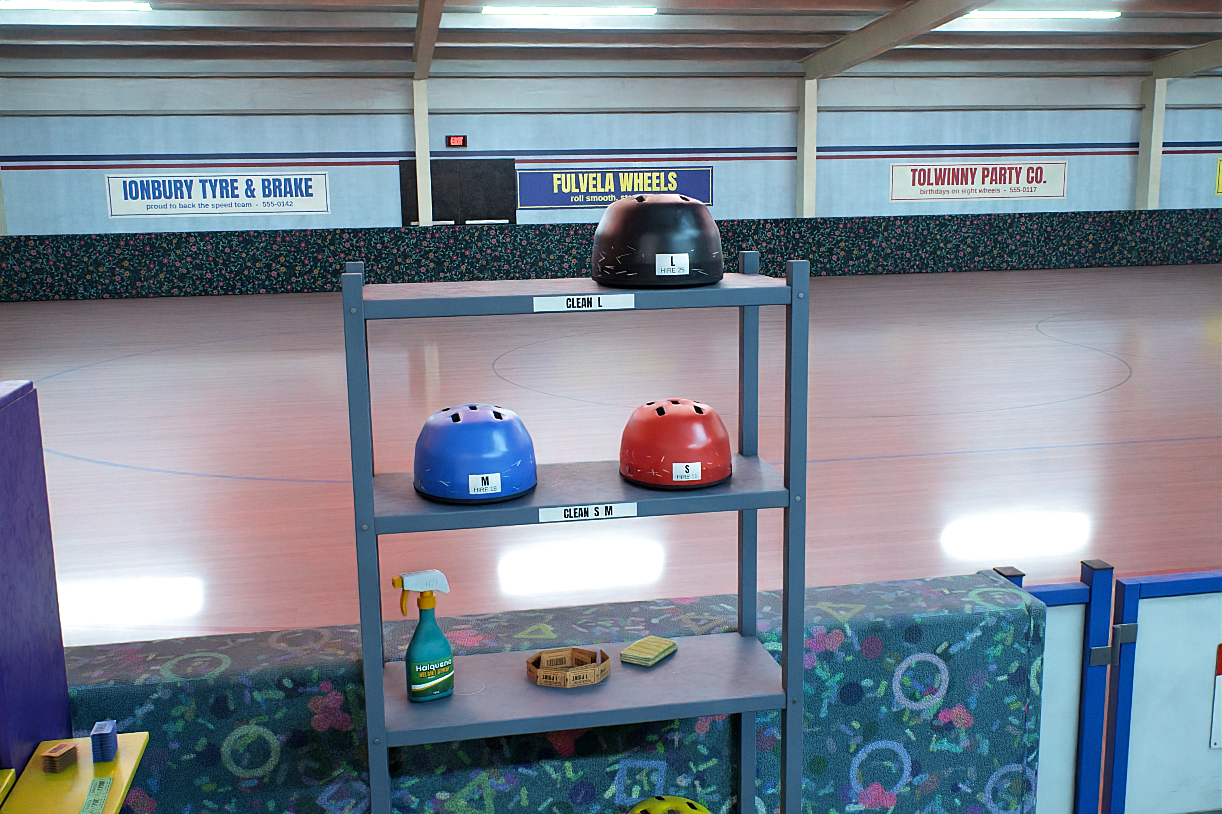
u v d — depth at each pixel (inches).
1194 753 112.60
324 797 89.70
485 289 78.12
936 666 97.27
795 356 77.82
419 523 75.30
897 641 96.21
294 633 94.33
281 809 89.25
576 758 92.90
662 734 93.87
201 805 88.08
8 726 71.31
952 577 104.89
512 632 93.79
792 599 80.87
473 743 91.12
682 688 83.06
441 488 76.95
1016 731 99.74
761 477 82.93
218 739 87.43
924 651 96.82
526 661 85.40
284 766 88.71
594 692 82.64
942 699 97.91
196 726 86.96
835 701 96.15
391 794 90.63
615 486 81.14
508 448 77.24
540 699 81.67
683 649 89.89
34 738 76.19
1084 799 110.33
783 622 82.00
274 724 88.00
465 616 97.38
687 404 81.93
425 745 90.44
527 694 82.50
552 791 93.02
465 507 76.54
